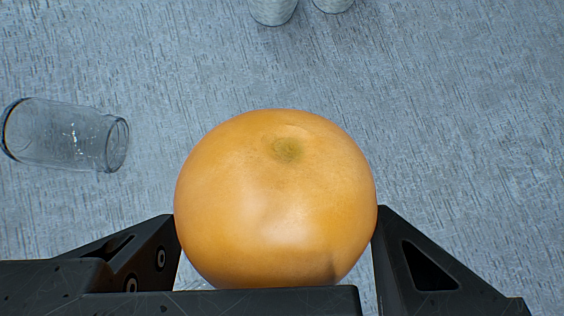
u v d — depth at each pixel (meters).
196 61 0.499
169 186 0.461
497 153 0.522
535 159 0.527
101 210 0.446
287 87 0.506
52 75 0.473
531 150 0.530
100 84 0.478
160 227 0.114
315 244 0.095
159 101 0.482
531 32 0.572
